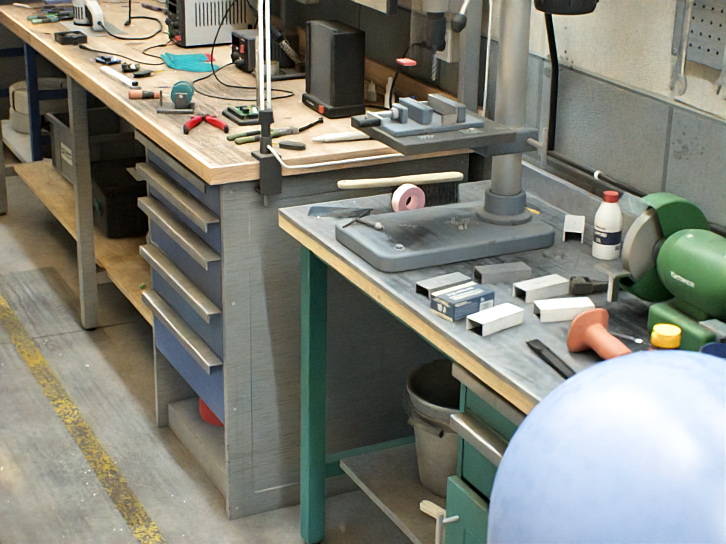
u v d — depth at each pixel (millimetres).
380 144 3150
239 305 3129
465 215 2826
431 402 2903
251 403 3232
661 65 2642
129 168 4821
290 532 3271
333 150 3095
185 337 3321
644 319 2418
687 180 2621
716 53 2474
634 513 1525
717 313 2224
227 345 3149
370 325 3315
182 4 4028
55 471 3520
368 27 3734
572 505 1565
